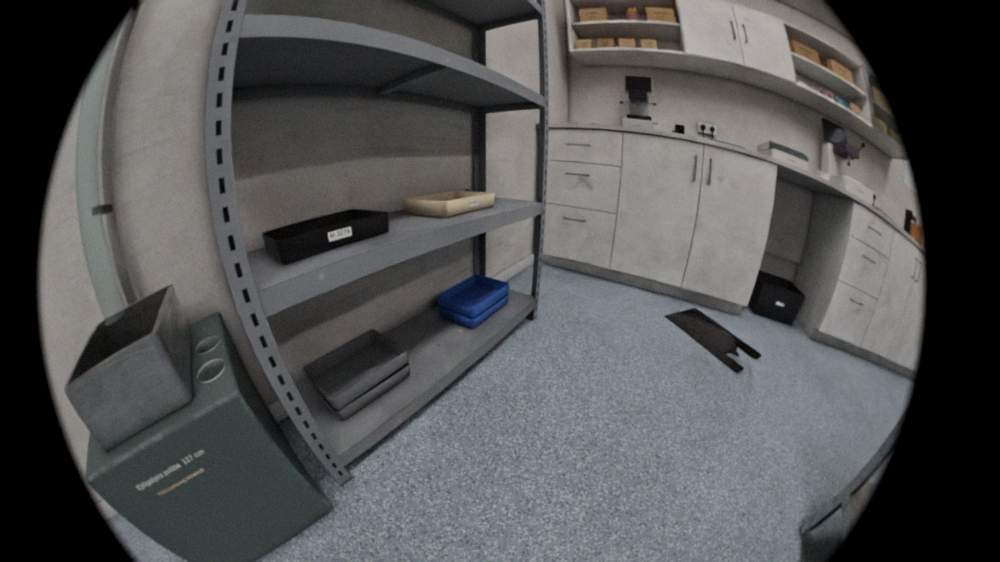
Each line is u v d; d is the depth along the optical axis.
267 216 0.520
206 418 0.208
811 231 0.880
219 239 0.237
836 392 0.402
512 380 0.855
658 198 1.209
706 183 1.017
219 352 0.315
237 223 0.254
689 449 0.522
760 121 0.957
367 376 0.597
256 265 0.401
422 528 0.413
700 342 0.952
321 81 0.483
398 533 0.394
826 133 0.510
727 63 0.802
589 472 0.531
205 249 0.400
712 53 0.817
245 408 0.263
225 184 0.225
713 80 1.064
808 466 0.257
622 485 0.480
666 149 1.088
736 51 0.700
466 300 1.045
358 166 0.695
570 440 0.628
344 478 0.483
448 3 0.640
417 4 0.604
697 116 1.266
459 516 0.446
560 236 1.637
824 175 0.540
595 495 0.470
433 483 0.522
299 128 0.515
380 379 0.636
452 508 0.464
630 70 1.409
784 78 0.553
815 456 0.264
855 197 0.363
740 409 0.585
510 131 1.265
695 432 0.567
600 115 1.698
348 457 0.491
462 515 0.449
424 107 0.813
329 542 0.338
